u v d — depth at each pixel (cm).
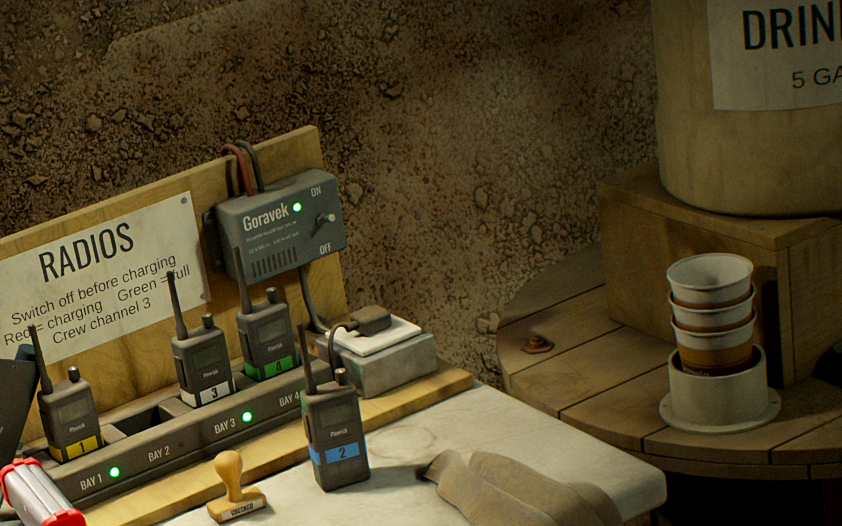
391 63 305.5
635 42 327.3
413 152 309.1
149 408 218.4
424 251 309.0
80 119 290.6
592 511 190.4
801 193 204.7
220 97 298.4
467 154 312.4
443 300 309.1
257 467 210.4
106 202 223.2
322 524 199.2
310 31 300.0
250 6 295.6
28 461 189.9
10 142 285.0
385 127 306.9
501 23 311.9
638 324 232.0
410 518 196.3
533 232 313.1
